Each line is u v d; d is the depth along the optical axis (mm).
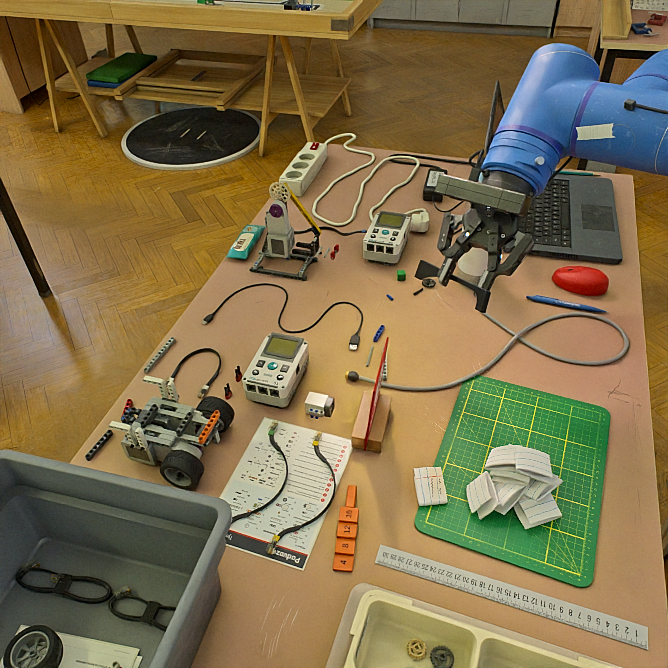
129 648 693
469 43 4345
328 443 899
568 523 789
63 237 2668
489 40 4376
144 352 2113
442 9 4423
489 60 4082
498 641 643
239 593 740
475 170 818
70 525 760
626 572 743
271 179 2990
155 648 693
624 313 1089
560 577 738
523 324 1077
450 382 982
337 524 803
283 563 765
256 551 778
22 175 3106
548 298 1113
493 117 1202
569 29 4345
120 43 4614
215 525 641
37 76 3747
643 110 780
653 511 802
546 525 788
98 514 721
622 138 797
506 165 845
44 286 2335
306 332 1082
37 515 767
